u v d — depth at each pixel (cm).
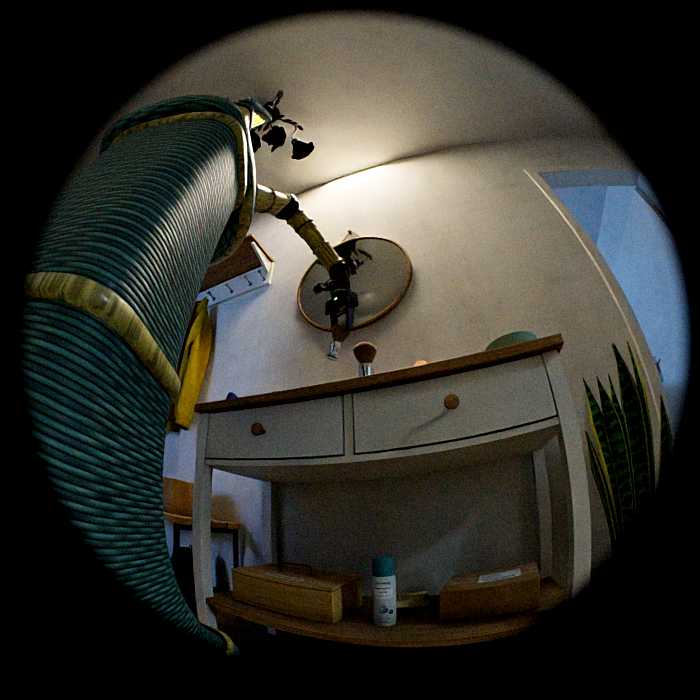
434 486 82.6
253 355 136.3
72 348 13.0
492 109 137.2
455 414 54.7
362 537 81.7
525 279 103.8
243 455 67.0
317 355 122.6
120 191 19.7
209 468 71.5
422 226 137.5
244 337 144.7
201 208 29.8
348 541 82.3
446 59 110.1
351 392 65.5
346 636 38.1
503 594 39.3
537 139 146.8
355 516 86.1
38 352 11.0
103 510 12.1
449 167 156.6
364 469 67.3
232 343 146.2
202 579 52.5
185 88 113.3
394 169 174.3
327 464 59.9
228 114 34.8
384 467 65.8
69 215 17.1
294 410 68.1
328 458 60.0
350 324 93.1
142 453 19.5
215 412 77.9
